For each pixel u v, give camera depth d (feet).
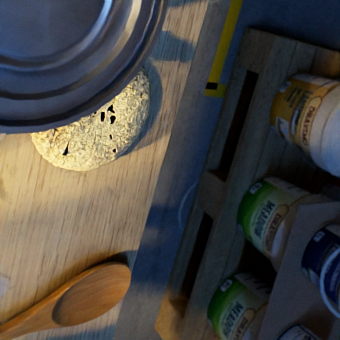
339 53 5.498
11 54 0.505
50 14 0.515
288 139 4.942
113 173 1.097
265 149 5.234
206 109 5.247
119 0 0.560
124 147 1.045
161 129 1.140
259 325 4.783
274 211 4.822
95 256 1.134
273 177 5.299
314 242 4.547
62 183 1.029
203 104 5.202
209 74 5.132
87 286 1.123
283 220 4.650
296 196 4.866
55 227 1.050
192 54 1.130
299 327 4.824
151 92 1.094
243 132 5.013
